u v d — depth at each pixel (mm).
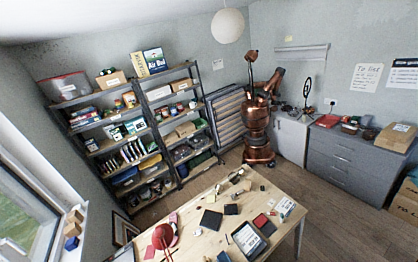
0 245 715
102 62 1812
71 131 1618
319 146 2046
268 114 2179
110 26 1540
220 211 1374
